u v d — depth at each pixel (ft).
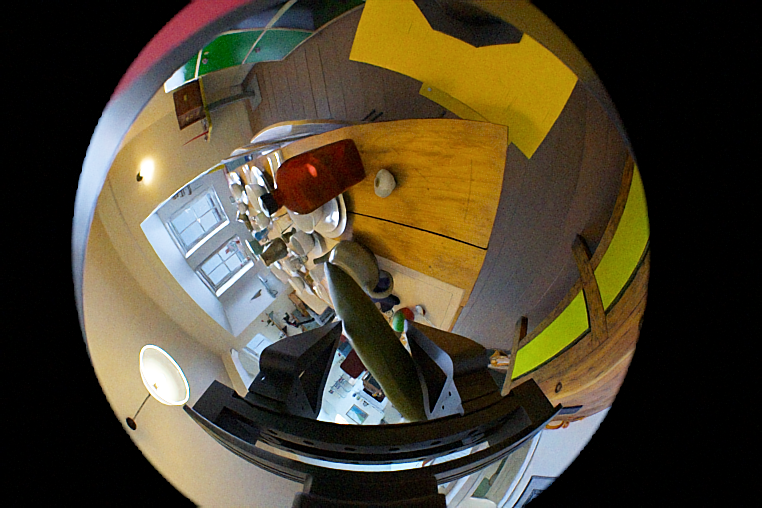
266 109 4.734
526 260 2.488
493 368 4.924
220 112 4.538
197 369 4.466
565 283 1.850
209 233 9.324
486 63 0.395
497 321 3.783
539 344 1.739
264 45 1.696
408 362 0.340
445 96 1.935
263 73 3.577
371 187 1.152
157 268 4.063
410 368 0.328
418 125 0.706
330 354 0.342
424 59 0.584
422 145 0.763
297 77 3.196
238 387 6.385
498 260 3.004
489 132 0.508
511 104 0.462
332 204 1.425
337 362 21.833
